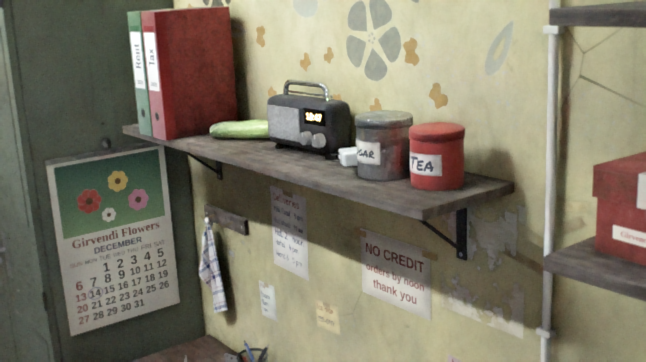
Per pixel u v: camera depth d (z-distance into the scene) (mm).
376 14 1479
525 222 1283
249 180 1988
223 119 1877
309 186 1382
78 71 1994
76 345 2118
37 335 2176
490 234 1352
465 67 1325
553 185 1201
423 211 1157
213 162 2126
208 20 1806
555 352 1284
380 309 1648
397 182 1316
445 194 1228
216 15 1817
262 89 1856
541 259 1271
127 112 2098
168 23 1745
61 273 2057
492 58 1272
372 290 1654
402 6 1420
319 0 1614
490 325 1393
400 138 1317
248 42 1866
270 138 1641
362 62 1541
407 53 1431
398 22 1436
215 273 2167
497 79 1274
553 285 1261
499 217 1327
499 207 1324
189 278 2308
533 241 1278
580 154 1171
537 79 1209
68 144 2010
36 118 1947
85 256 2087
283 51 1755
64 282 2061
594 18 819
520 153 1265
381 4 1462
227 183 2085
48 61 1941
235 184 2051
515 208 1296
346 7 1548
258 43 1829
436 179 1242
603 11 808
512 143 1274
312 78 1686
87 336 2134
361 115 1344
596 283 881
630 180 879
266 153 1599
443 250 1457
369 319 1686
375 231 1611
